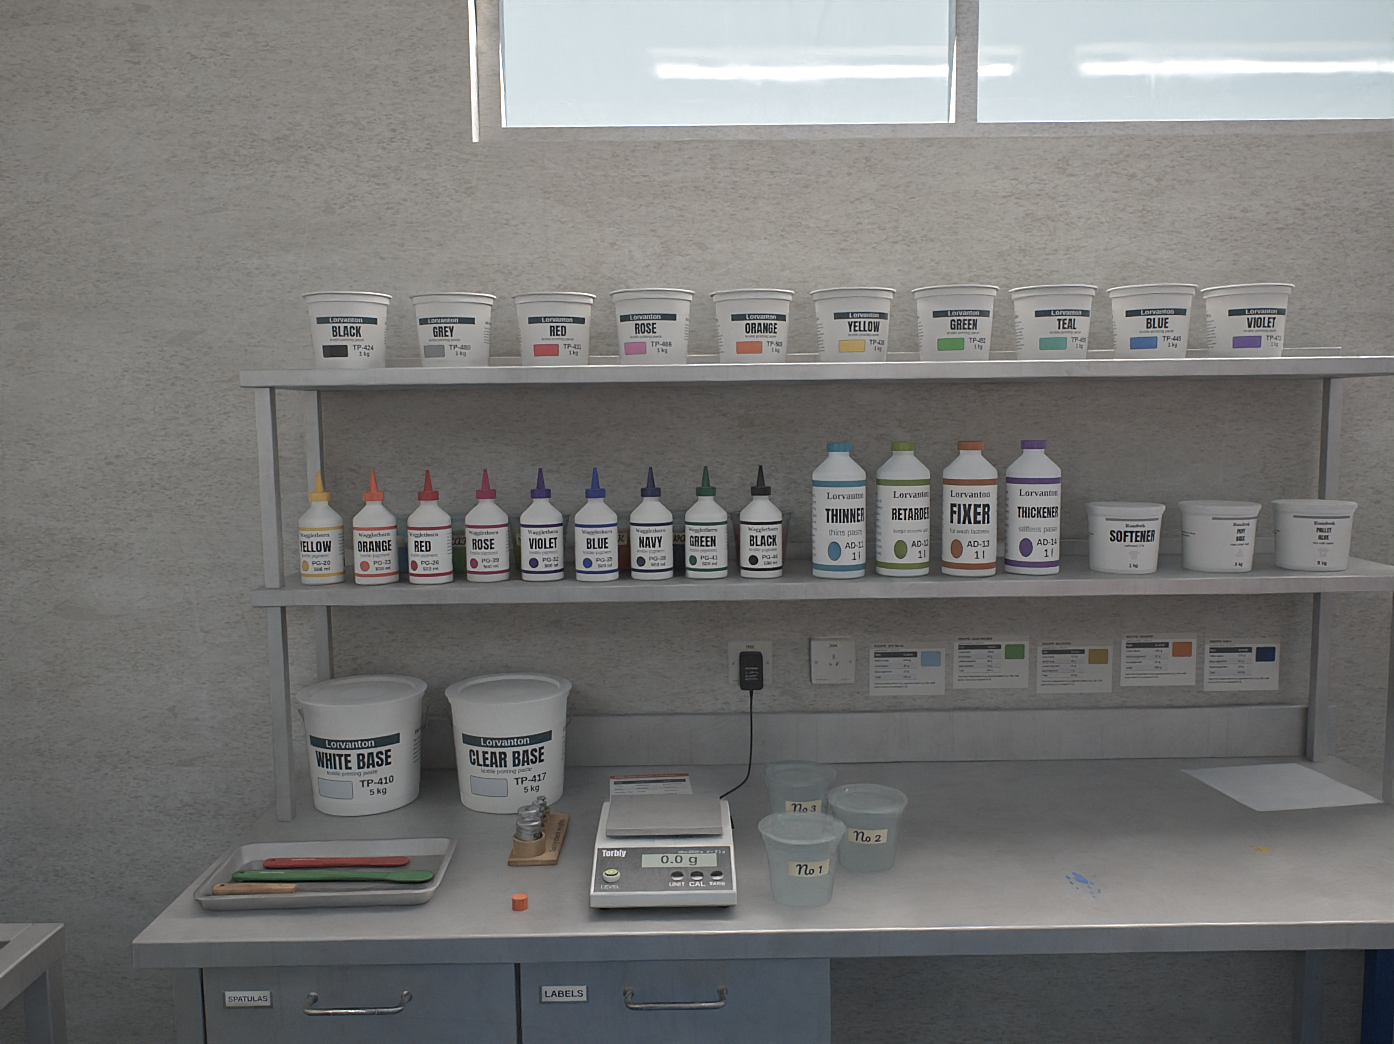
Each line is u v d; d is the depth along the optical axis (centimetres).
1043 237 205.7
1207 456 210.1
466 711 185.5
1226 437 209.8
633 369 175.7
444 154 203.2
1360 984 221.1
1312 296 207.3
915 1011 220.7
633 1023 148.8
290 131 202.5
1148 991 220.8
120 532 209.6
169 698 212.9
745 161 203.8
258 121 202.3
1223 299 186.0
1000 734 211.1
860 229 205.2
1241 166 204.7
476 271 205.4
